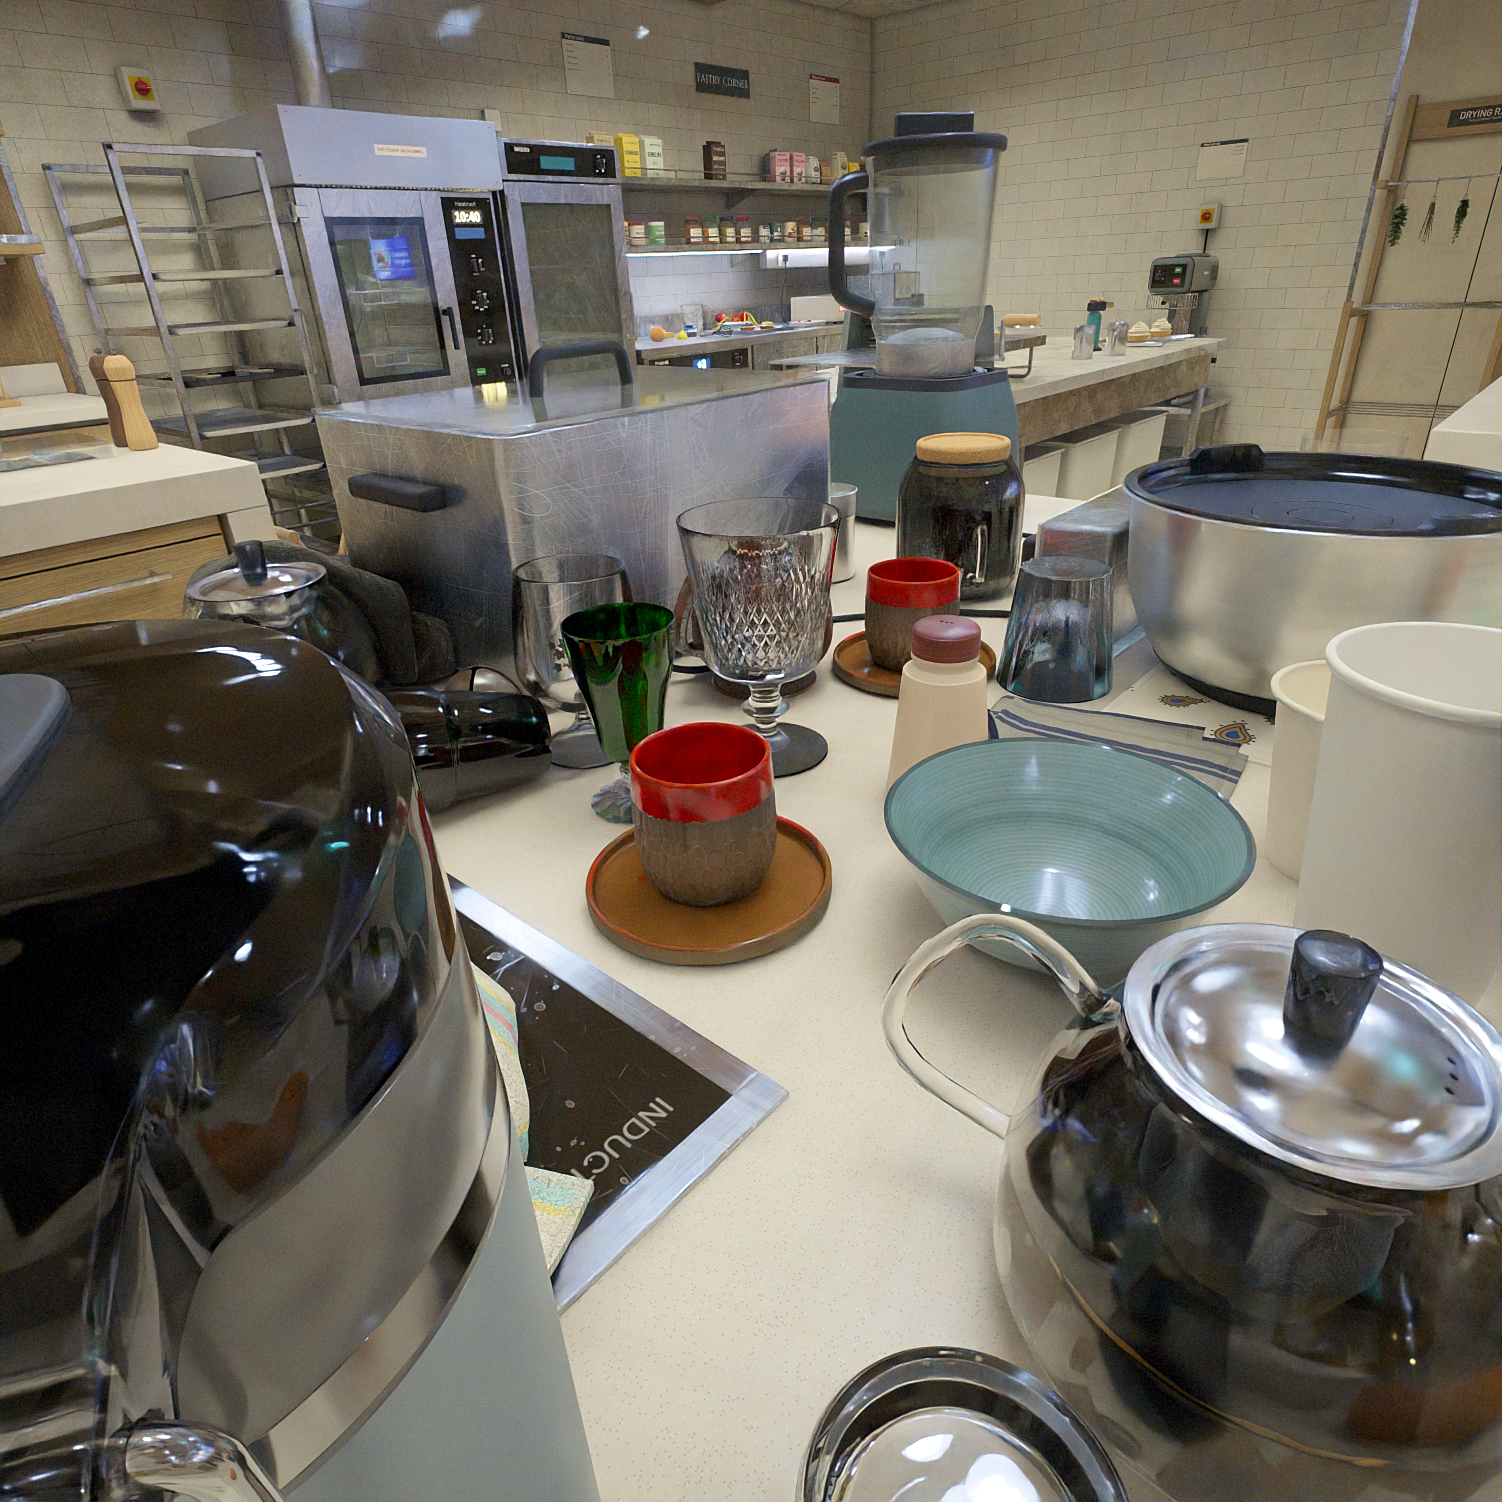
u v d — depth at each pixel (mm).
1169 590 626
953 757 488
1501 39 4143
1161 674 717
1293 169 4791
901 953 442
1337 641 344
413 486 677
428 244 3470
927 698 524
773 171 5404
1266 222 4946
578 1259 308
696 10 4929
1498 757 292
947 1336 284
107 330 3336
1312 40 4561
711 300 5549
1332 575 549
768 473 806
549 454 635
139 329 3138
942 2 5601
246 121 3116
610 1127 356
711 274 5495
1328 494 693
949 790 485
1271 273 5013
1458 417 1679
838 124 5932
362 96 3850
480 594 691
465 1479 99
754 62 5307
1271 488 718
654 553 732
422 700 546
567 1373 134
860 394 1118
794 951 447
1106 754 484
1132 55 5069
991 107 5634
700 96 5096
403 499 676
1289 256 4934
